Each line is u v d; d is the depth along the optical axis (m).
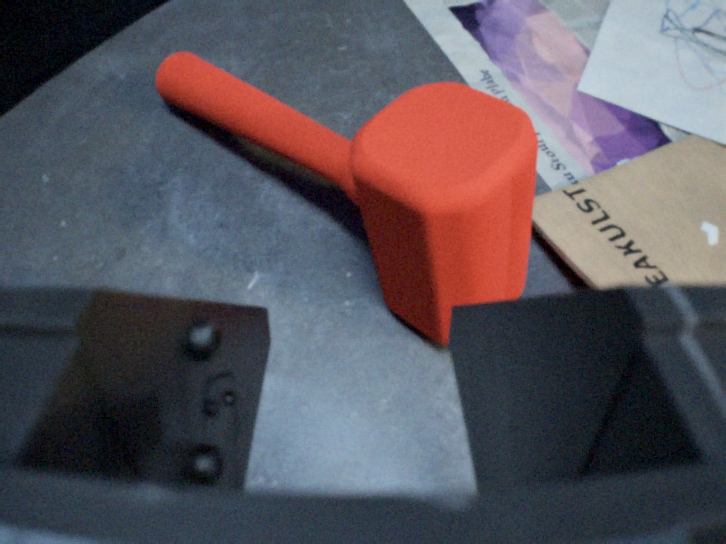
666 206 0.282
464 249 0.188
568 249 0.260
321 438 0.239
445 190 0.171
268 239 0.294
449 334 0.136
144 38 0.406
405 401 0.245
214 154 0.330
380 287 0.275
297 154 0.265
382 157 0.184
